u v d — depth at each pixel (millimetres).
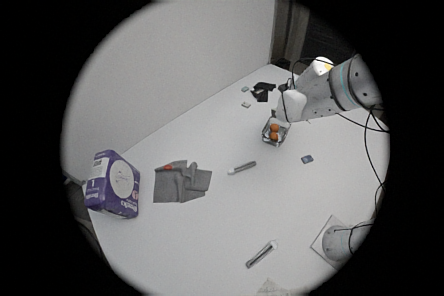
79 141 668
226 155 845
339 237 470
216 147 882
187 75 910
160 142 938
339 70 253
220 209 682
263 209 667
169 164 817
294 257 545
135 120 849
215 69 1031
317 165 766
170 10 600
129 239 623
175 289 506
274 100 1085
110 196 515
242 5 822
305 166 769
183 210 690
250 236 608
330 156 789
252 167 791
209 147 886
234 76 1209
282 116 455
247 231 620
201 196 720
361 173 713
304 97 358
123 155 902
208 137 931
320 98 312
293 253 554
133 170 722
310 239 576
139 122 876
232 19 853
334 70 269
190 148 893
